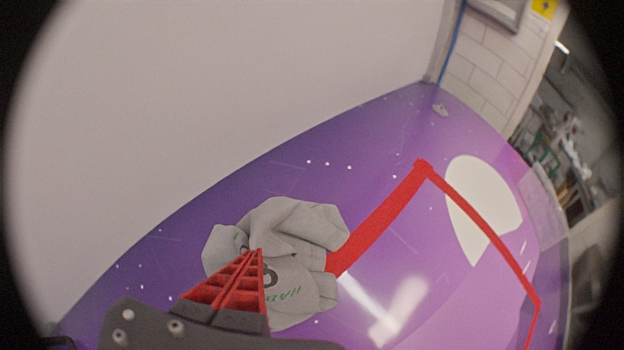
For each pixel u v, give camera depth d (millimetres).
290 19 198
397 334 185
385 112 474
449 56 655
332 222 287
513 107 509
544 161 1255
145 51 102
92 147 103
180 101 183
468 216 295
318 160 360
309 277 197
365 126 429
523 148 1406
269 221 177
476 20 385
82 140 84
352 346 180
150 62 117
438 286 223
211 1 112
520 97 432
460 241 265
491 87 582
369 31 304
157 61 123
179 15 100
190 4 98
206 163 279
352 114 455
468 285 214
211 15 128
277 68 253
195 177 278
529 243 234
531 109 993
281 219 208
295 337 188
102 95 86
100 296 135
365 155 373
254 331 53
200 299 75
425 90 616
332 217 290
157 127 178
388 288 229
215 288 79
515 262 215
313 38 248
